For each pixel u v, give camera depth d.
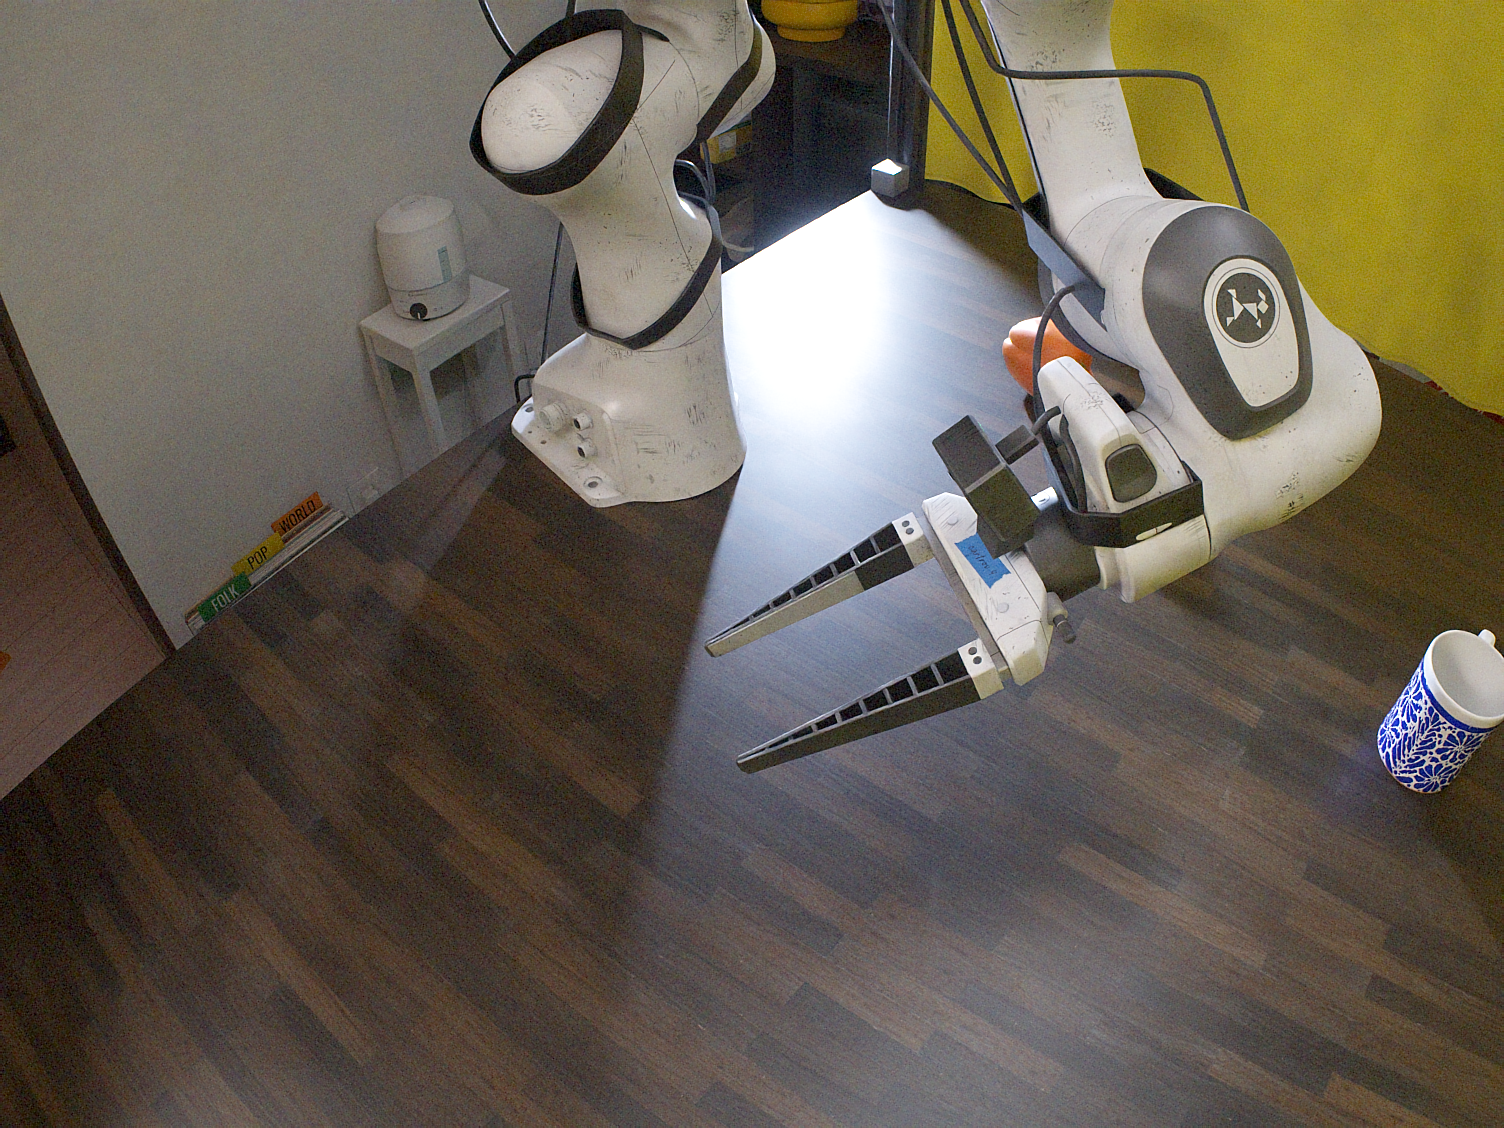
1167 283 0.412
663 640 0.739
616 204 0.640
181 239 1.134
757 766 0.485
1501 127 0.771
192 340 1.222
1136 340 0.442
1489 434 0.930
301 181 1.257
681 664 0.723
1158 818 0.620
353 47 1.210
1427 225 0.896
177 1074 0.477
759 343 1.016
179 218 1.116
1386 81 0.832
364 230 1.395
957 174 1.300
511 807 0.636
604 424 0.798
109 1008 0.501
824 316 1.053
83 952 0.528
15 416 1.759
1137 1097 0.484
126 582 1.296
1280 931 0.551
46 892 0.557
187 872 0.584
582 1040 0.522
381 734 0.675
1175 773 0.645
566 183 0.595
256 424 1.384
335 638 0.739
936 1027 0.526
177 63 0.994
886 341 1.018
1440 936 0.529
